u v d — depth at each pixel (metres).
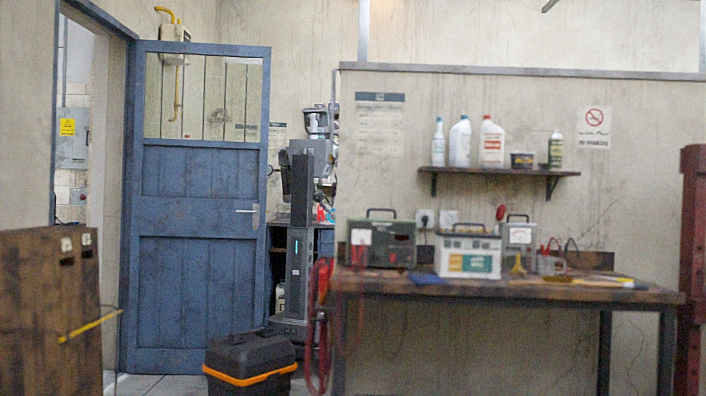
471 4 4.837
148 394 2.919
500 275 2.163
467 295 1.903
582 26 4.824
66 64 4.045
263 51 3.233
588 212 2.458
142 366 3.209
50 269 1.923
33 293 1.925
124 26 3.052
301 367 3.456
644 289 1.914
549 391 2.471
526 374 2.472
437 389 2.479
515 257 2.321
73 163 3.901
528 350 2.470
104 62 3.267
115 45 3.265
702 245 2.090
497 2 4.833
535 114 2.457
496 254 2.065
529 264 2.321
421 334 2.477
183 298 3.238
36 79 2.251
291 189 3.633
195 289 3.249
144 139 3.193
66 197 4.037
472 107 2.461
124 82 3.267
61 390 1.956
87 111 3.895
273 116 4.877
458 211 2.467
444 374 2.478
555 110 2.455
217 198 3.250
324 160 3.667
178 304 3.243
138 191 3.192
